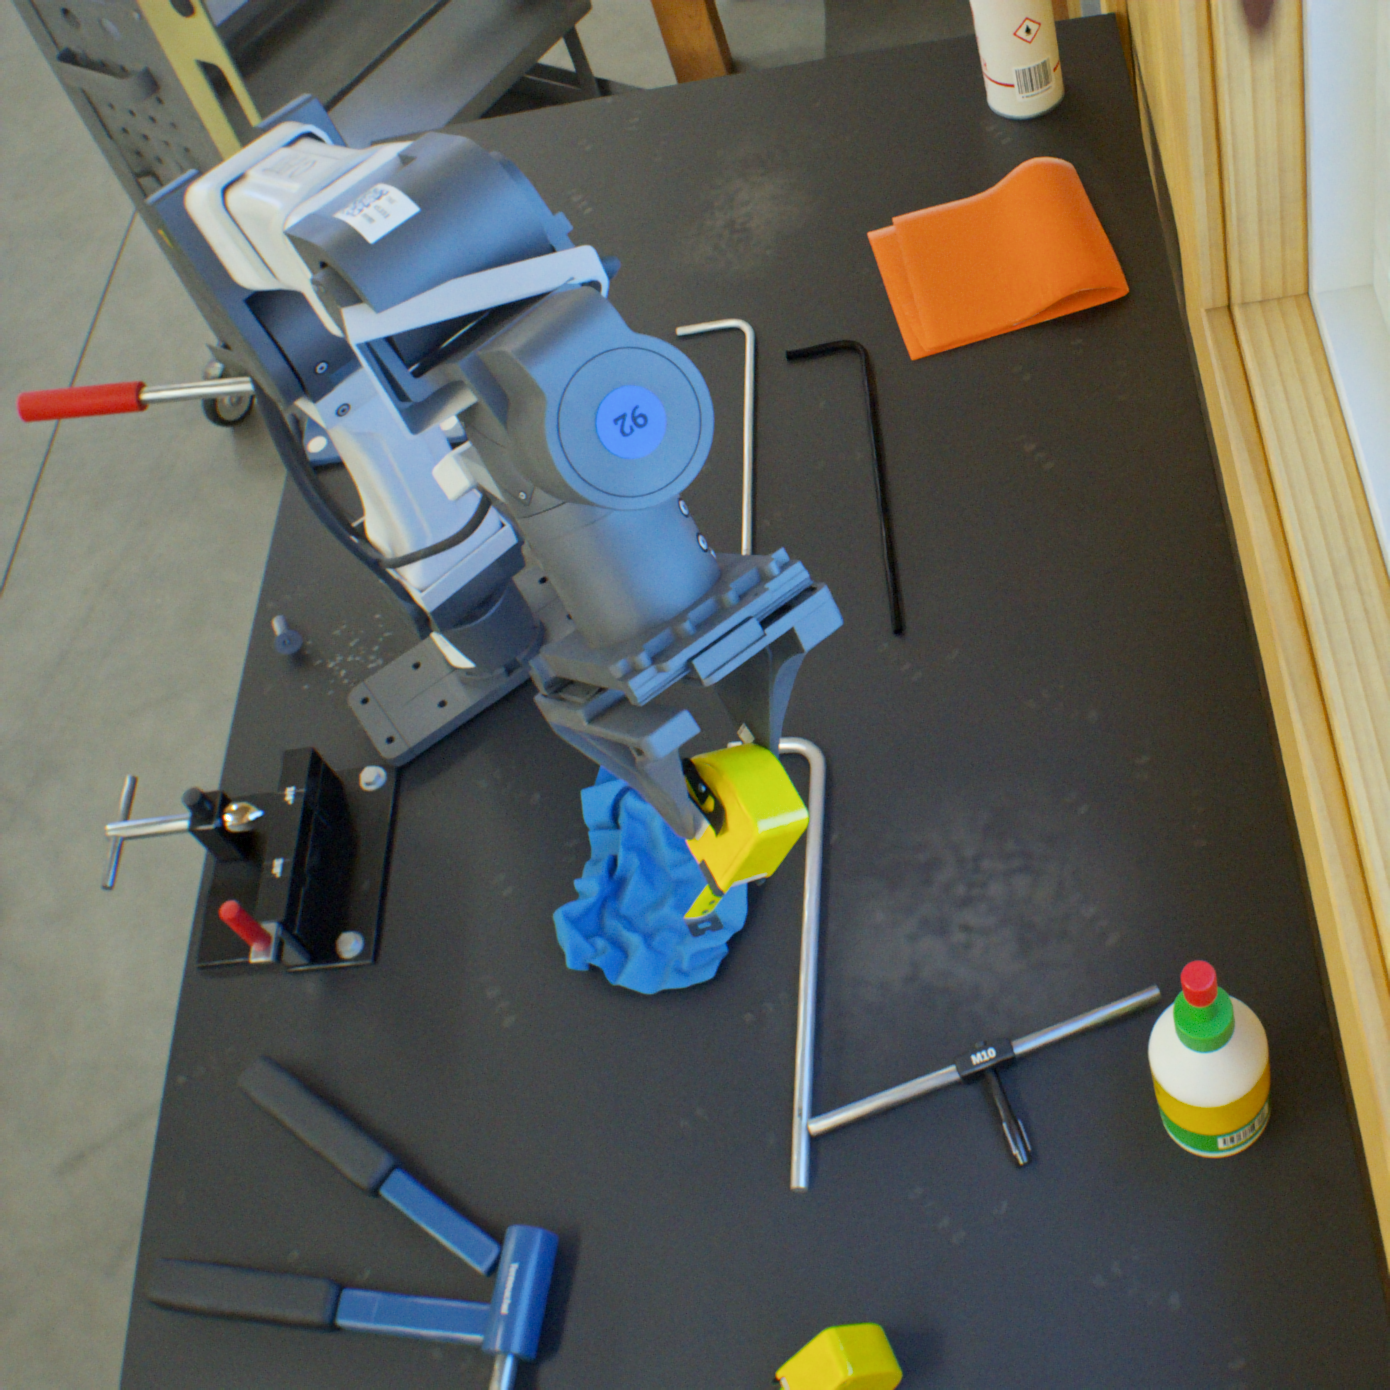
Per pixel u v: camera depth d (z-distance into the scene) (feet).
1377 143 2.837
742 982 3.206
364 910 3.349
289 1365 2.780
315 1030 3.205
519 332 1.826
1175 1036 2.715
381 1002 3.235
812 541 3.880
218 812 3.374
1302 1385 2.645
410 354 1.944
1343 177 2.911
